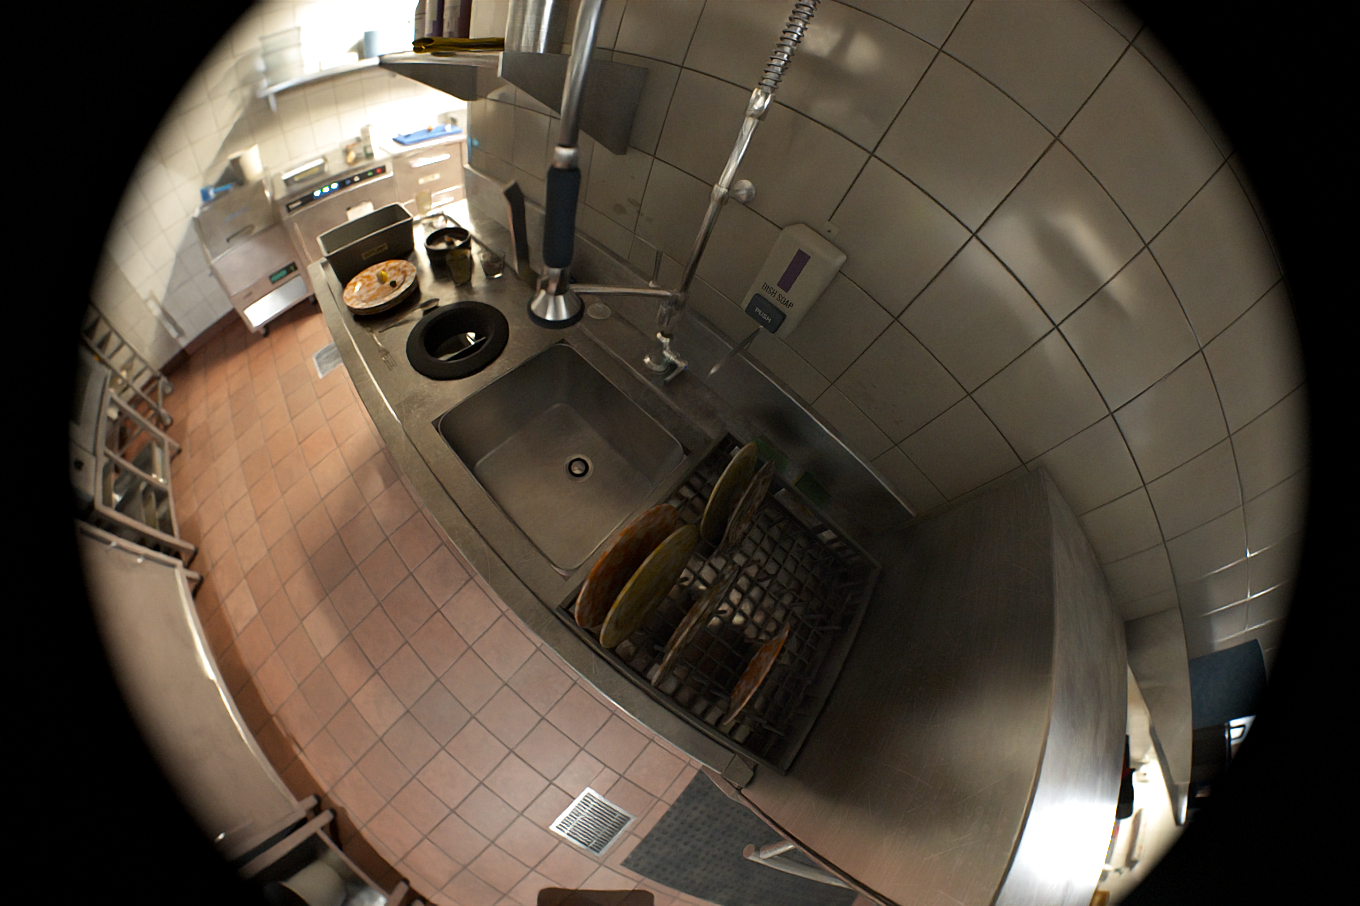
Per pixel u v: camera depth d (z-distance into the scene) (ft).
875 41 0.760
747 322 2.348
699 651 1.878
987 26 0.422
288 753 1.467
